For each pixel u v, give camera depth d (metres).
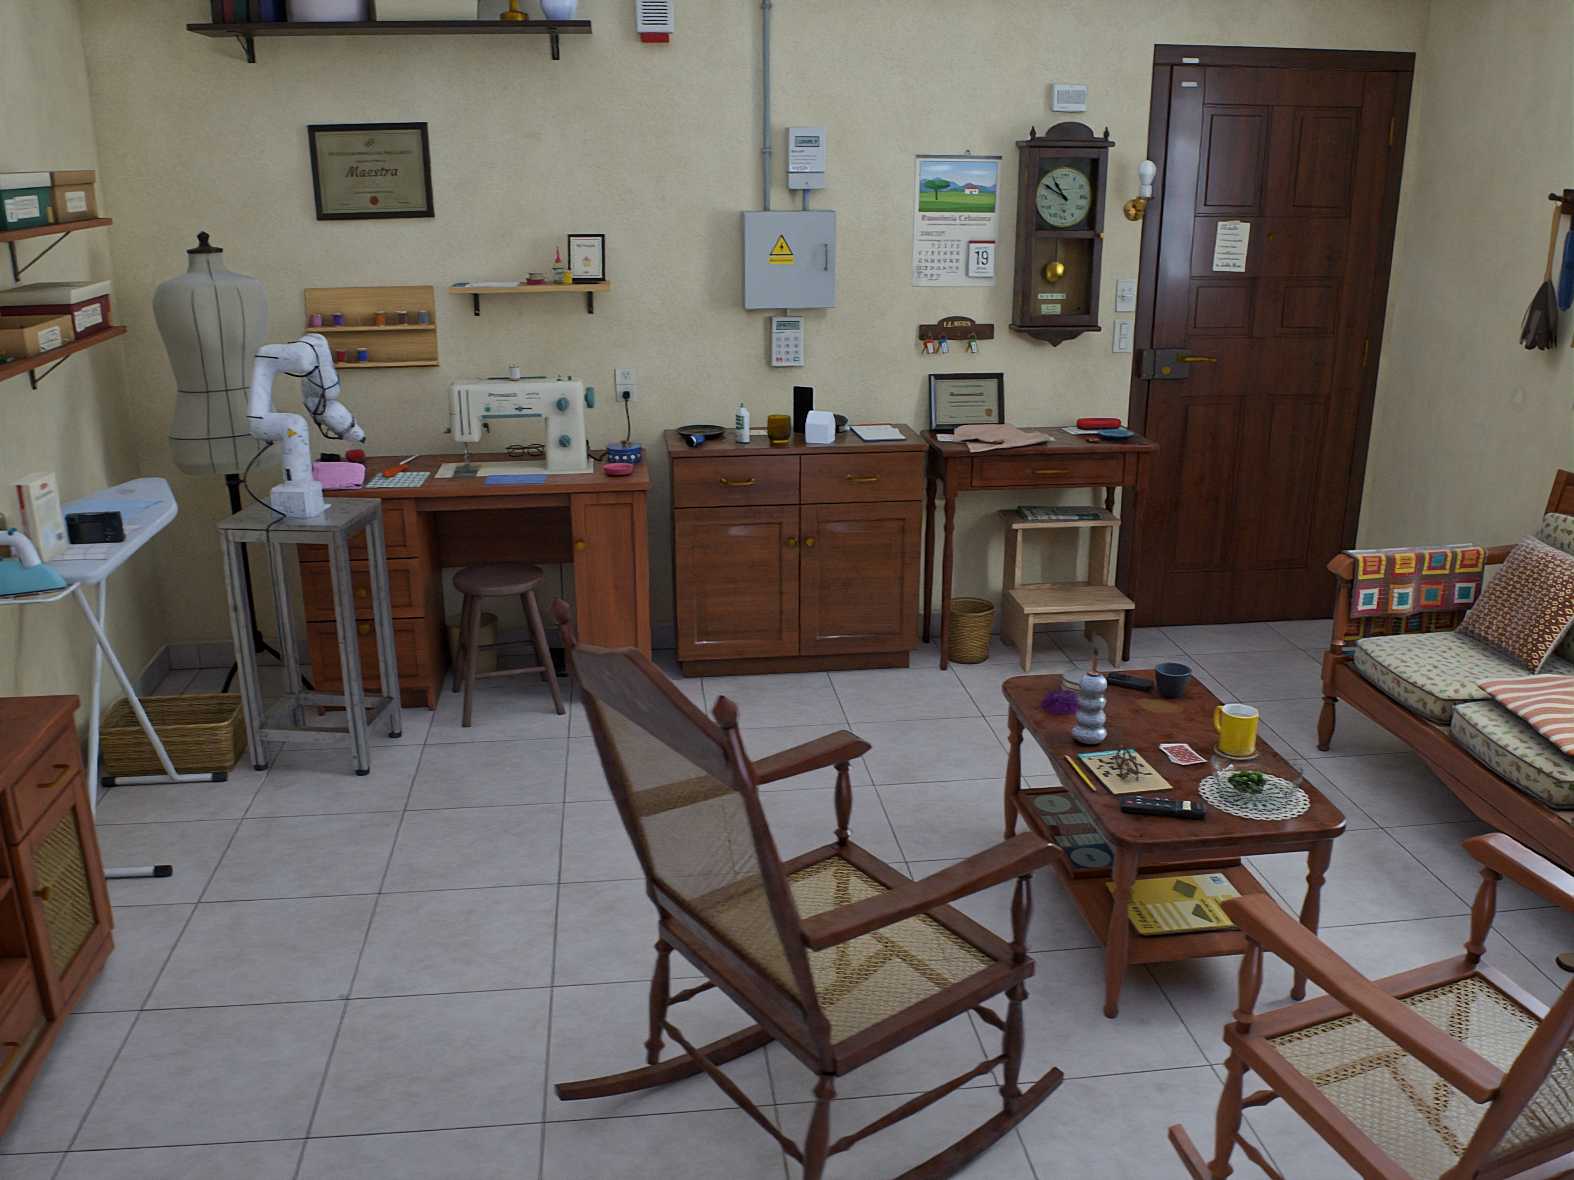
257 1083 2.624
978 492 4.908
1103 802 2.811
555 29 4.043
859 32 4.358
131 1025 2.793
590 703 2.288
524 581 4.255
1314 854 2.764
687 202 4.463
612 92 4.325
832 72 4.388
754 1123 2.528
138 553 4.471
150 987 2.925
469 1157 2.435
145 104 4.160
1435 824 3.636
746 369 4.663
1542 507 4.116
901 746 4.140
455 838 3.585
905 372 4.735
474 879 3.383
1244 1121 2.519
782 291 4.498
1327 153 4.660
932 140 4.495
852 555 4.555
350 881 3.369
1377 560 3.877
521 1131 2.503
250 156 4.249
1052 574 5.045
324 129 4.233
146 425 4.471
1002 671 4.730
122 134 4.179
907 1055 2.721
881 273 4.615
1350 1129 1.934
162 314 3.978
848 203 4.528
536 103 4.307
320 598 4.226
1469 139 4.381
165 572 4.635
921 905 2.104
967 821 3.677
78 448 3.991
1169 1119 2.528
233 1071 2.657
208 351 4.019
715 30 4.303
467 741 4.175
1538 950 3.047
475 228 4.406
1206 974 2.981
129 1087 2.604
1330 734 4.062
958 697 4.508
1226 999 2.891
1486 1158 1.736
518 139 4.335
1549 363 4.051
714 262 4.536
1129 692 3.380
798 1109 2.565
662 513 4.788
